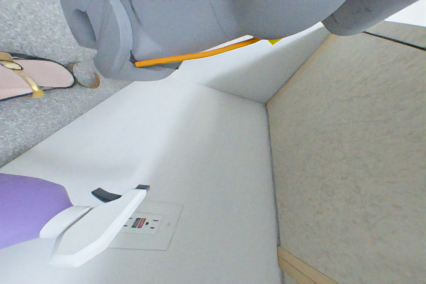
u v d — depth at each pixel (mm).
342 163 169
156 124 312
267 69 391
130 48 112
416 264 95
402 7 75
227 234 214
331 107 215
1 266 138
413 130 120
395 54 154
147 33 100
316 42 311
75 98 246
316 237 167
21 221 97
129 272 160
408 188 111
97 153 234
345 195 153
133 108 322
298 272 174
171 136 303
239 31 90
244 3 67
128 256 168
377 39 182
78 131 249
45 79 178
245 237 219
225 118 401
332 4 67
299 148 254
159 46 110
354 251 129
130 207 137
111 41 107
